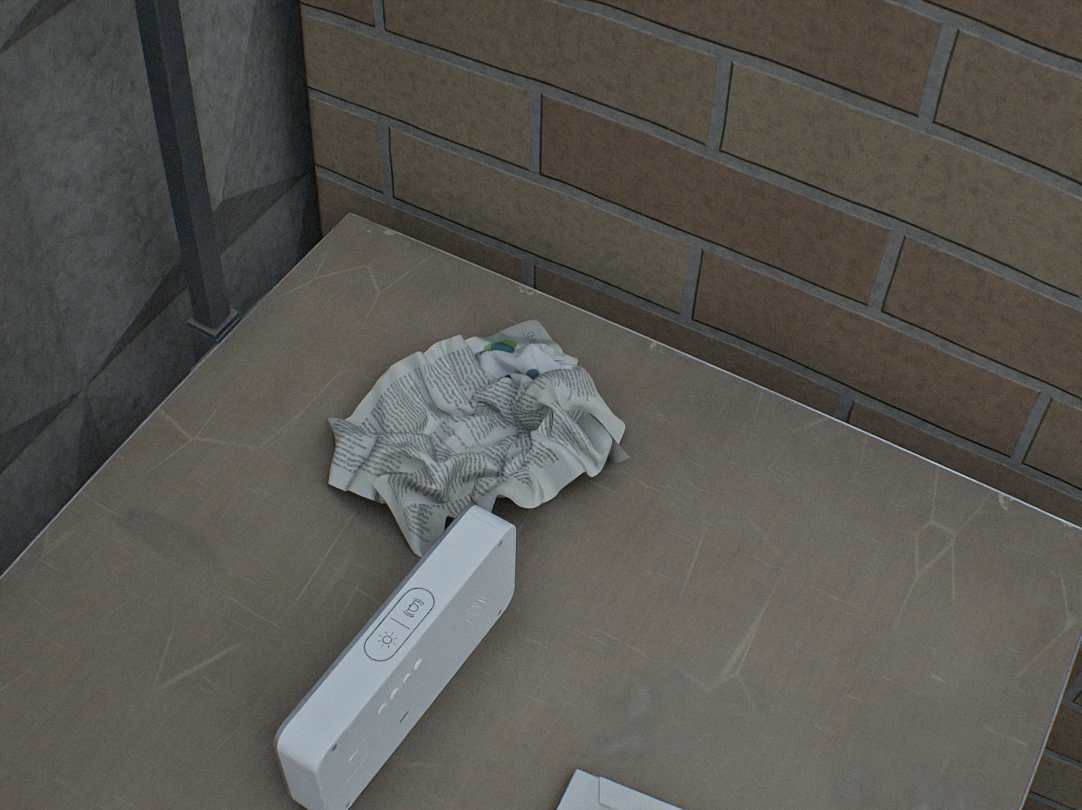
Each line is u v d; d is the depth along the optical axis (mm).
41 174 831
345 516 841
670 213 907
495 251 1024
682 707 762
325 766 651
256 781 718
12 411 877
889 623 804
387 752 725
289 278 980
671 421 904
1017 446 882
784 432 902
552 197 954
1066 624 806
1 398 859
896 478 879
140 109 879
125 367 1011
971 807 722
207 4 904
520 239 1001
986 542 847
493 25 871
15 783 704
